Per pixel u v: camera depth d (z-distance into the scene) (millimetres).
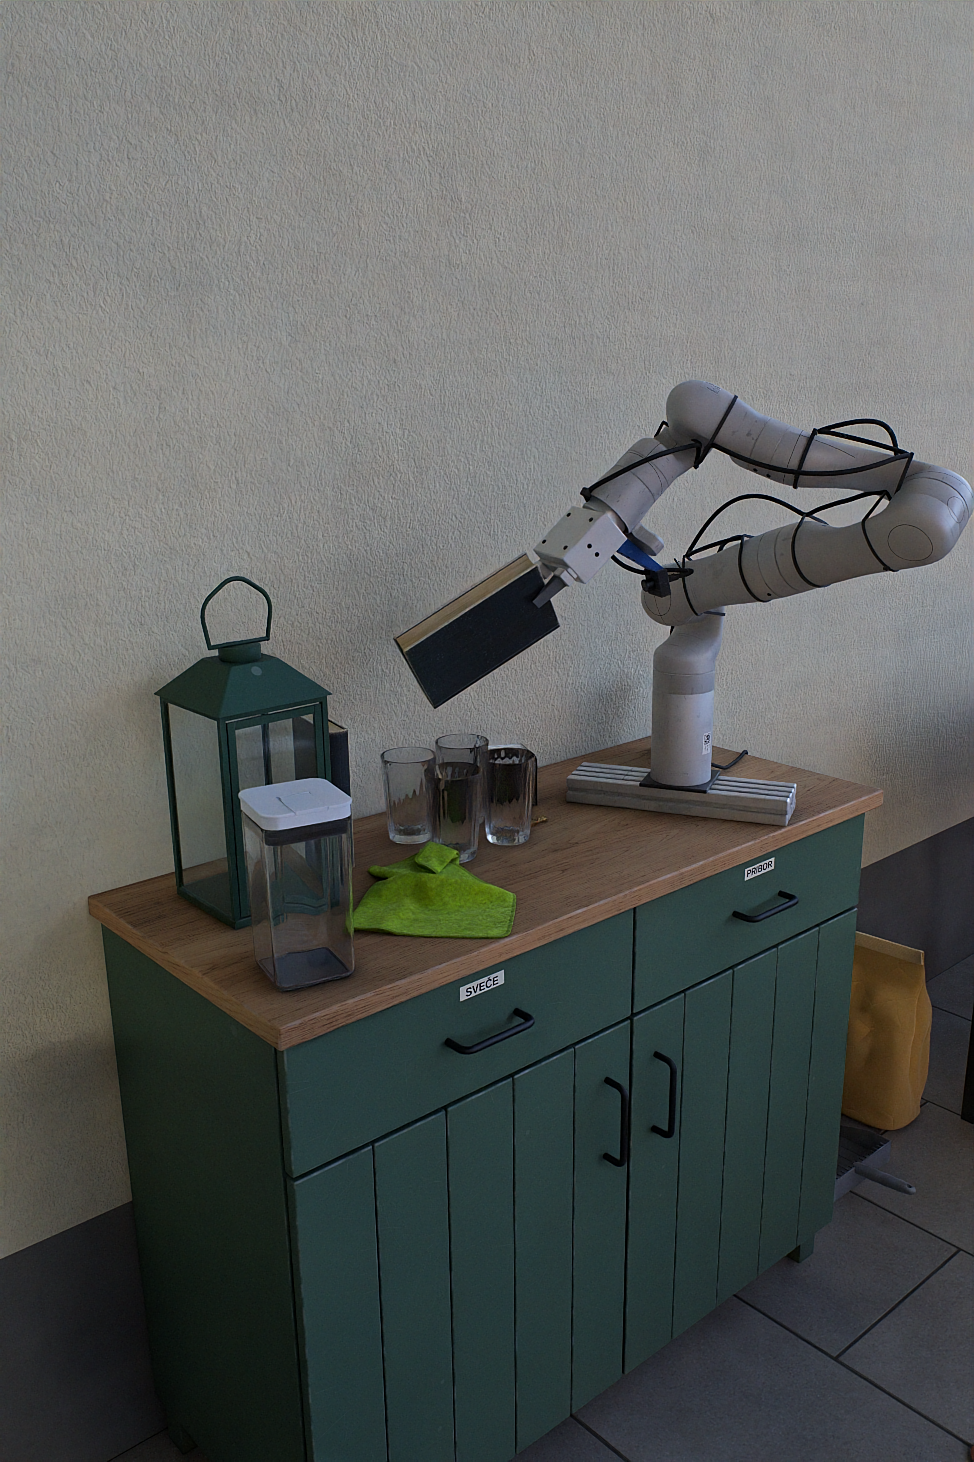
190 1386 1740
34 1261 1692
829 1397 1938
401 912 1542
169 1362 1786
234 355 1620
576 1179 1702
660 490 1574
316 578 1773
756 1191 2024
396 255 1752
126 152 1474
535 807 1936
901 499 1468
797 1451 1840
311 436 1721
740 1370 1997
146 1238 1755
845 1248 2275
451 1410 1627
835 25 2271
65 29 1399
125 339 1521
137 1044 1634
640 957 1695
